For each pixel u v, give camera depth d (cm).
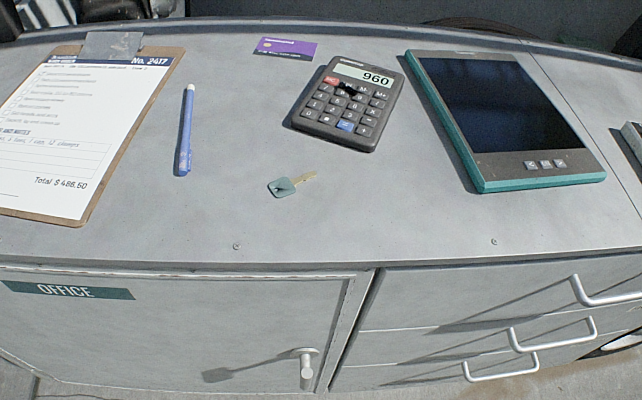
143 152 39.3
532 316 51.4
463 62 52.7
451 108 45.2
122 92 45.1
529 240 35.5
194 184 37.0
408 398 113.1
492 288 41.0
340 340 51.2
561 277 40.8
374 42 57.2
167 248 32.3
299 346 52.4
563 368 119.8
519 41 63.3
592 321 54.6
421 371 71.2
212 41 54.5
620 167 43.9
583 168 40.5
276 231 34.3
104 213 34.0
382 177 39.4
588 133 47.9
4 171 35.7
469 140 41.7
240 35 56.0
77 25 57.4
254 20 59.4
